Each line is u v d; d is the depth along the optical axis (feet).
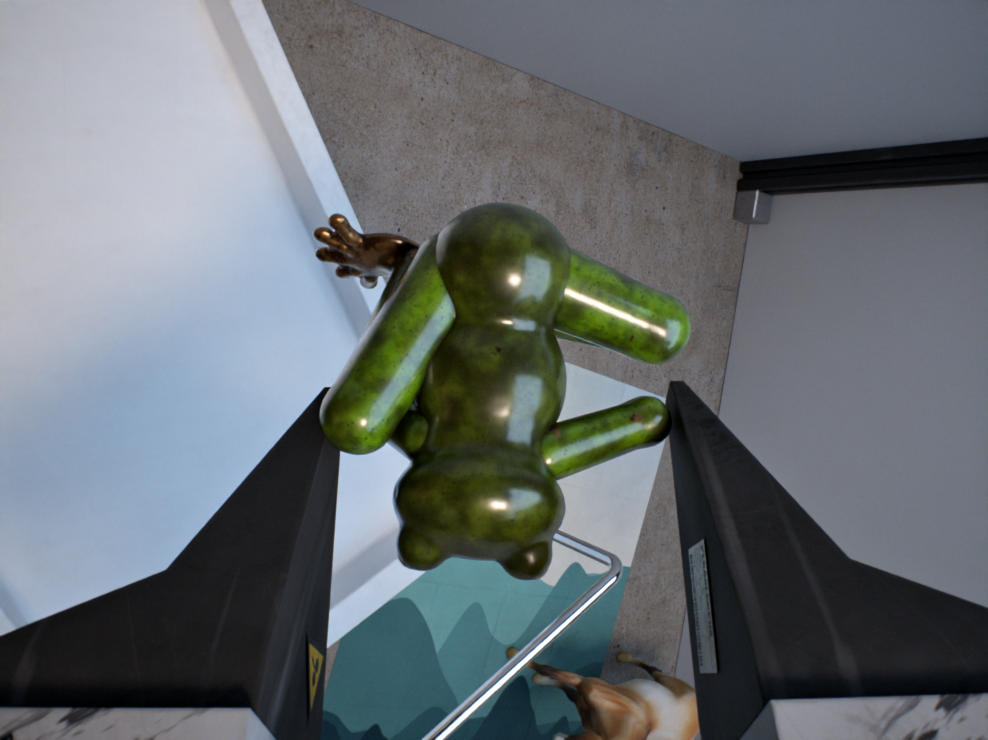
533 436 0.421
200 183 0.971
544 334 0.439
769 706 0.297
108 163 0.910
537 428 0.423
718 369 2.766
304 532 0.382
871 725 0.289
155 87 0.930
